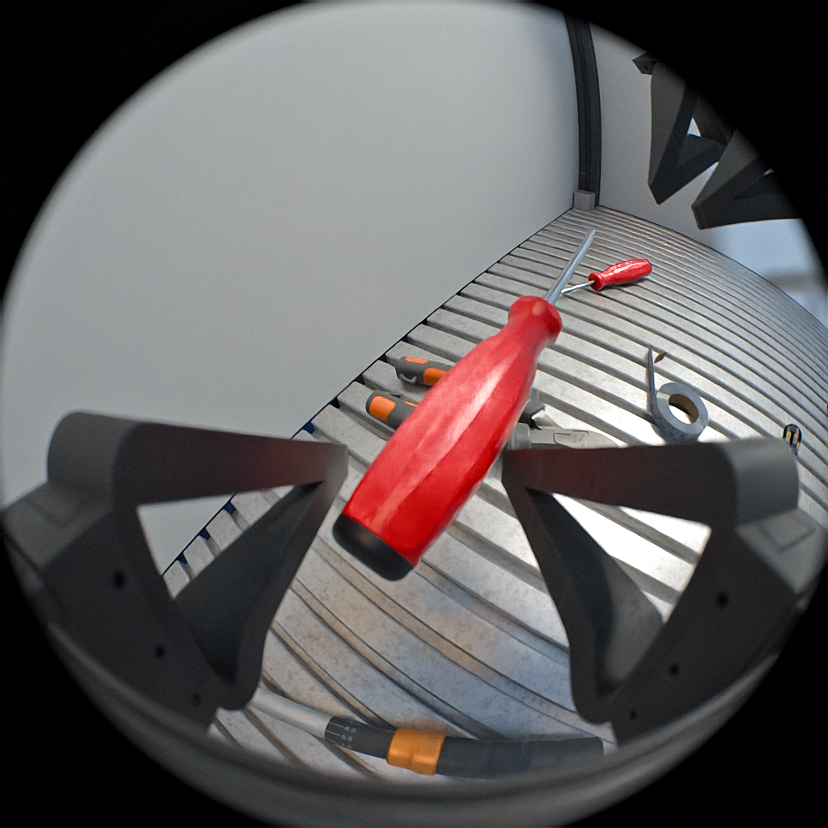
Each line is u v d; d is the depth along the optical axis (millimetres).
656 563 166
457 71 193
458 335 332
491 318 332
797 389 215
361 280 256
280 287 203
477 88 223
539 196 423
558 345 297
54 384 100
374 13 103
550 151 388
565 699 129
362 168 199
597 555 61
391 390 289
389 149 205
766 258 336
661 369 263
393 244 263
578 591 53
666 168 70
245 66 89
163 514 191
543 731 118
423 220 275
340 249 225
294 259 200
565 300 340
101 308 112
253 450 51
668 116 57
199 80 77
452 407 90
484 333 318
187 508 208
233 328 189
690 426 207
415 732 119
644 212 500
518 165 344
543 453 72
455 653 168
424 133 218
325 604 185
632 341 289
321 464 81
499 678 154
